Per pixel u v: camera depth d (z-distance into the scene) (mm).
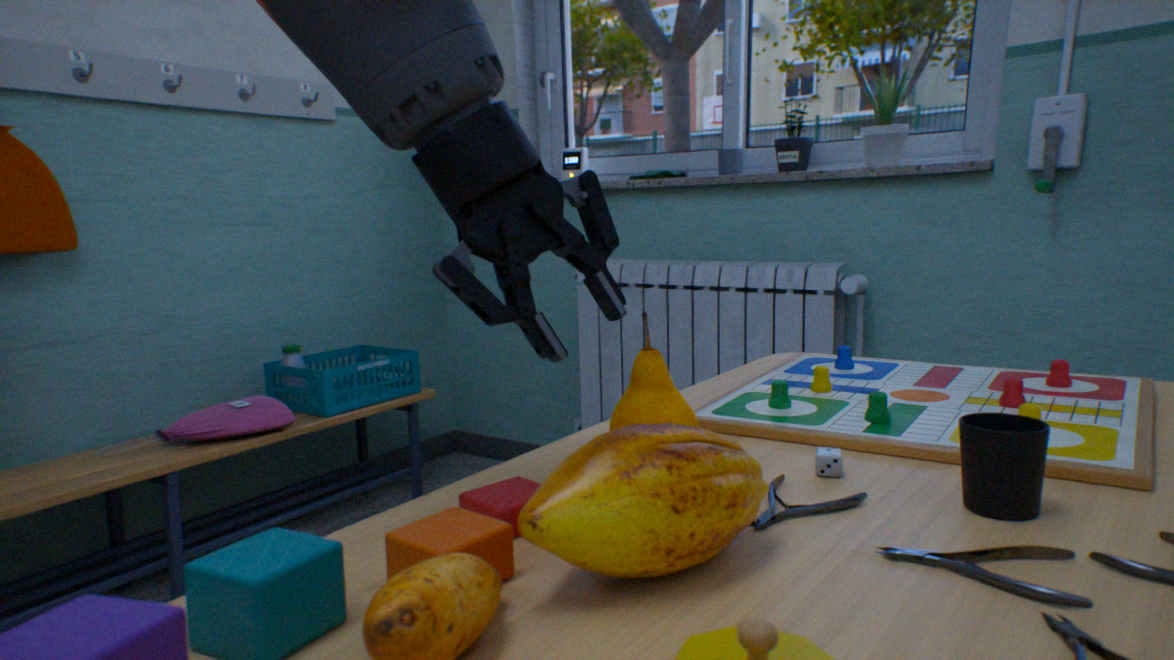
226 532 2499
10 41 2014
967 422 625
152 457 2058
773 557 542
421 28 534
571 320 2820
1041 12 1964
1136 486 655
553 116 2853
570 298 2808
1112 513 612
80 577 2022
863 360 1076
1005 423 628
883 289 2232
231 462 2502
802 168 2308
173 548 2050
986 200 2072
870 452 745
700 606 481
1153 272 1926
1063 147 1936
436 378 3122
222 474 2484
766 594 494
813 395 903
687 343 2436
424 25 534
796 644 417
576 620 469
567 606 485
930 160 2215
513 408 3031
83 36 2140
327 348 2728
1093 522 597
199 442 2168
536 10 2816
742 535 576
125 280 2237
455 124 556
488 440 3109
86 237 2162
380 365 2487
